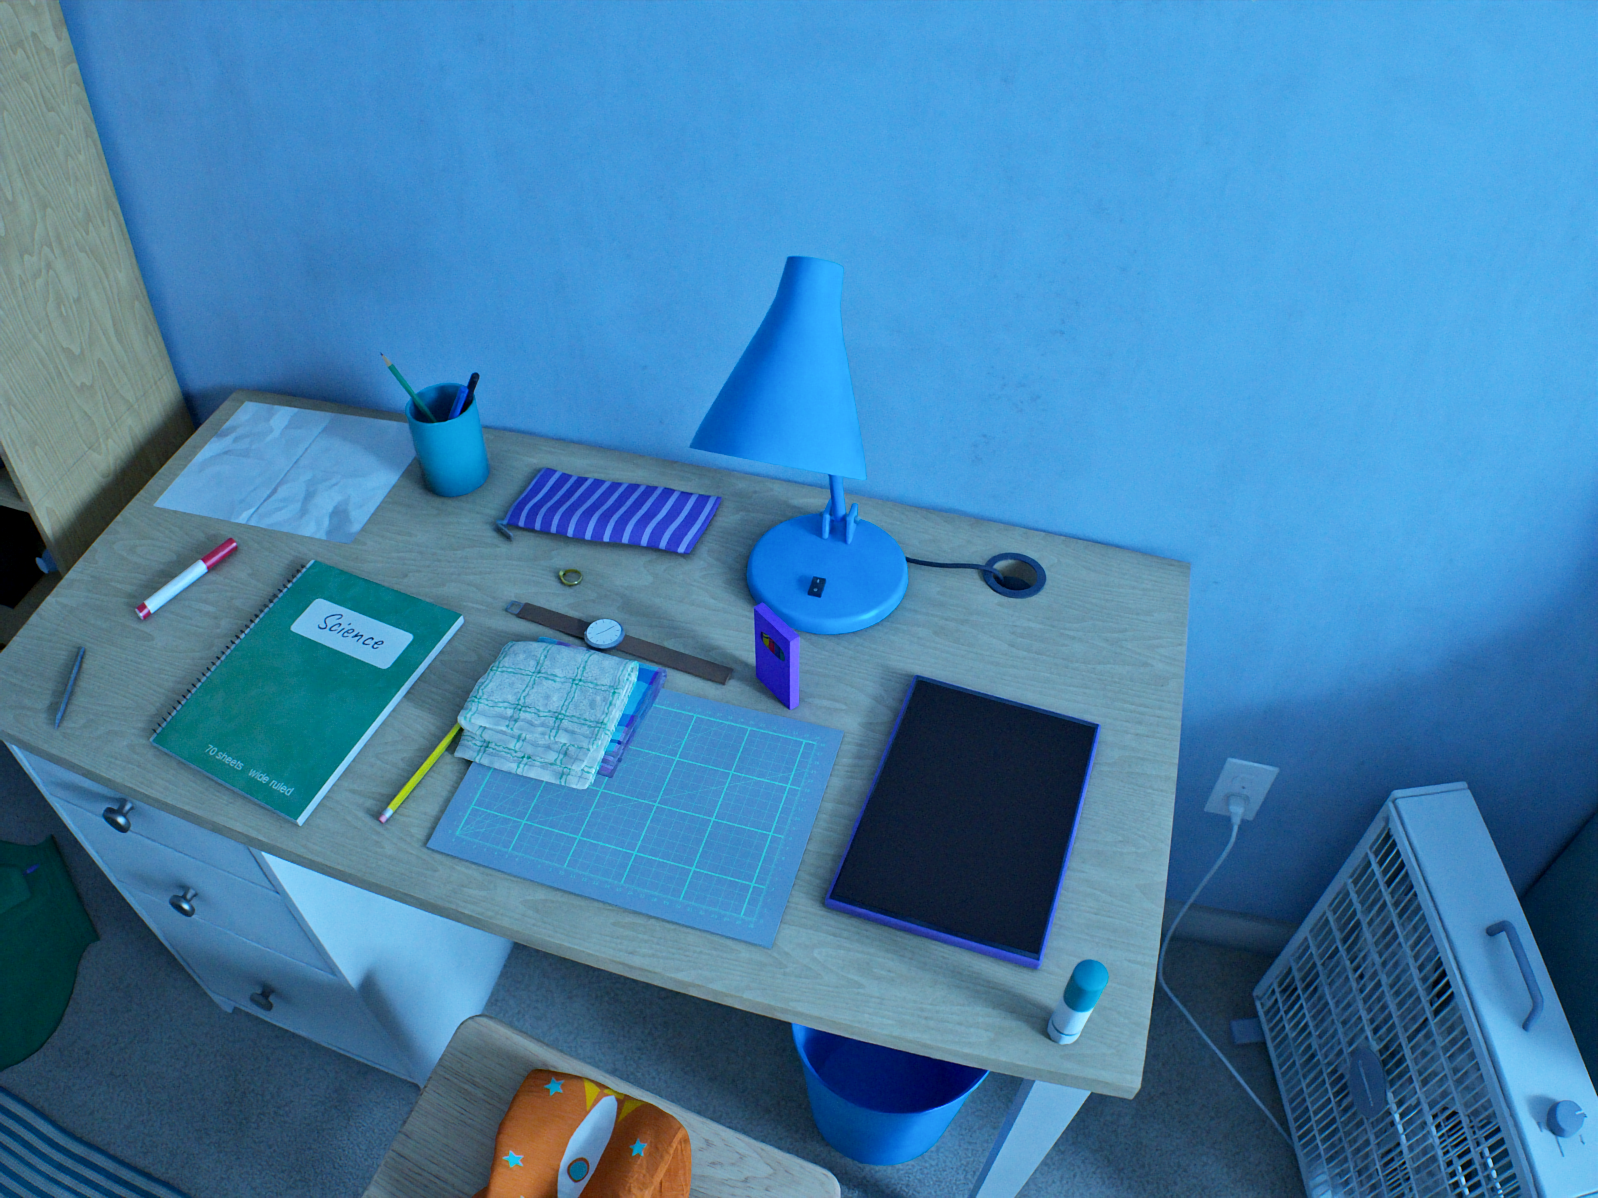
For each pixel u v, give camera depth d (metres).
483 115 1.024
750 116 0.962
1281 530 1.116
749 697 1.027
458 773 0.960
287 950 1.179
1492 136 0.772
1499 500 1.006
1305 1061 1.481
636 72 0.956
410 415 1.168
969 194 0.961
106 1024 1.491
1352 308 0.924
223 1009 1.528
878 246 1.024
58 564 1.250
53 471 1.198
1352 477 1.046
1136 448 1.100
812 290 0.793
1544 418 0.928
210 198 1.176
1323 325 0.945
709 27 0.908
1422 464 1.009
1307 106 0.812
